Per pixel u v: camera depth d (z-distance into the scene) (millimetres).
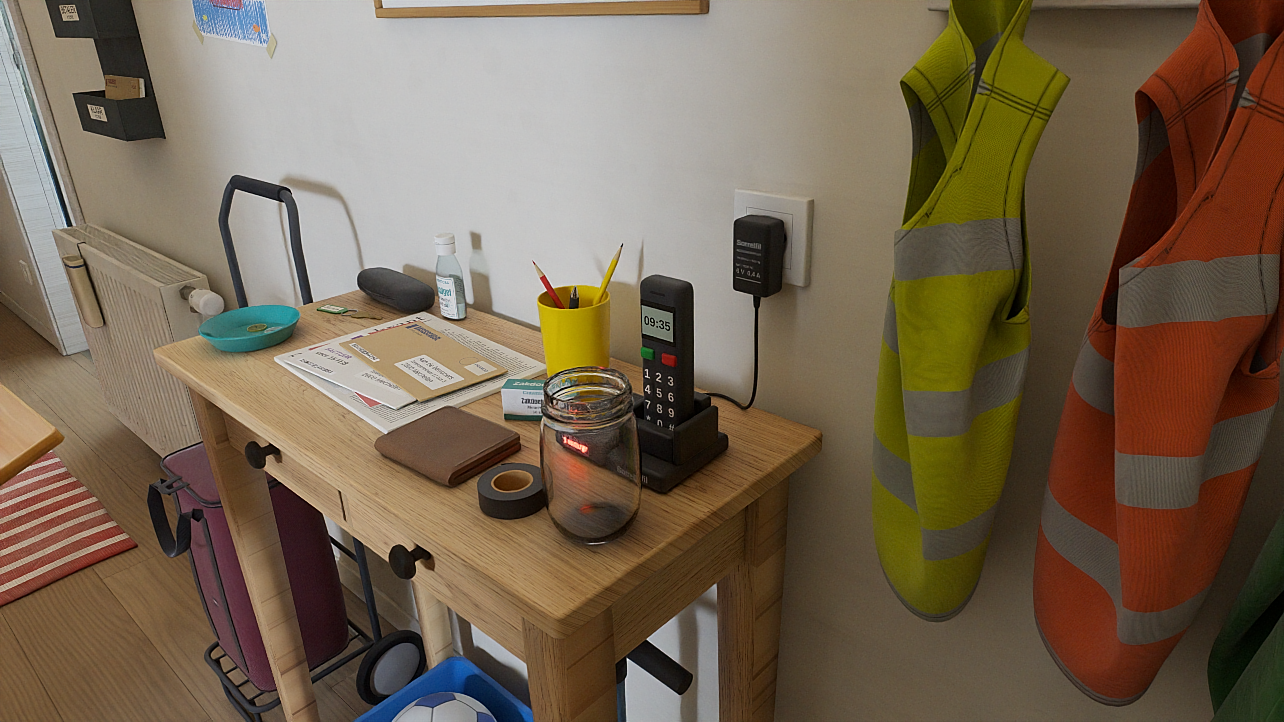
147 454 2547
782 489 835
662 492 729
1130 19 558
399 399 894
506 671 1516
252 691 1652
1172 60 466
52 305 3223
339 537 1882
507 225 1094
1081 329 642
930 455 619
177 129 1770
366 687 1547
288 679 1277
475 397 905
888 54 677
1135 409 511
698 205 863
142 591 1948
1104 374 563
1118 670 600
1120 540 543
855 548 865
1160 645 577
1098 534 612
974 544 661
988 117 549
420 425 821
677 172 868
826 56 714
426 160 1174
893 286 645
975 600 785
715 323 899
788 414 869
